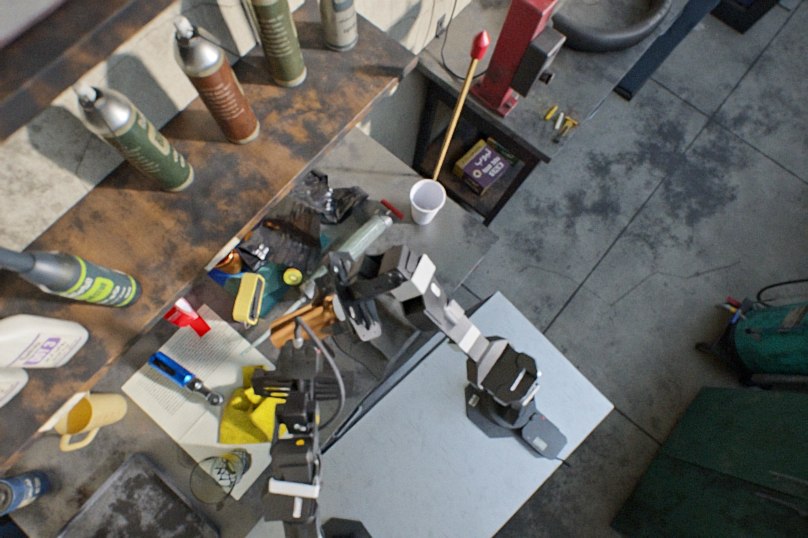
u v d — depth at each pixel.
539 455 0.917
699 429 1.523
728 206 1.936
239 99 0.509
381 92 0.609
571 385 0.961
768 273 1.867
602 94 1.068
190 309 0.846
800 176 1.978
